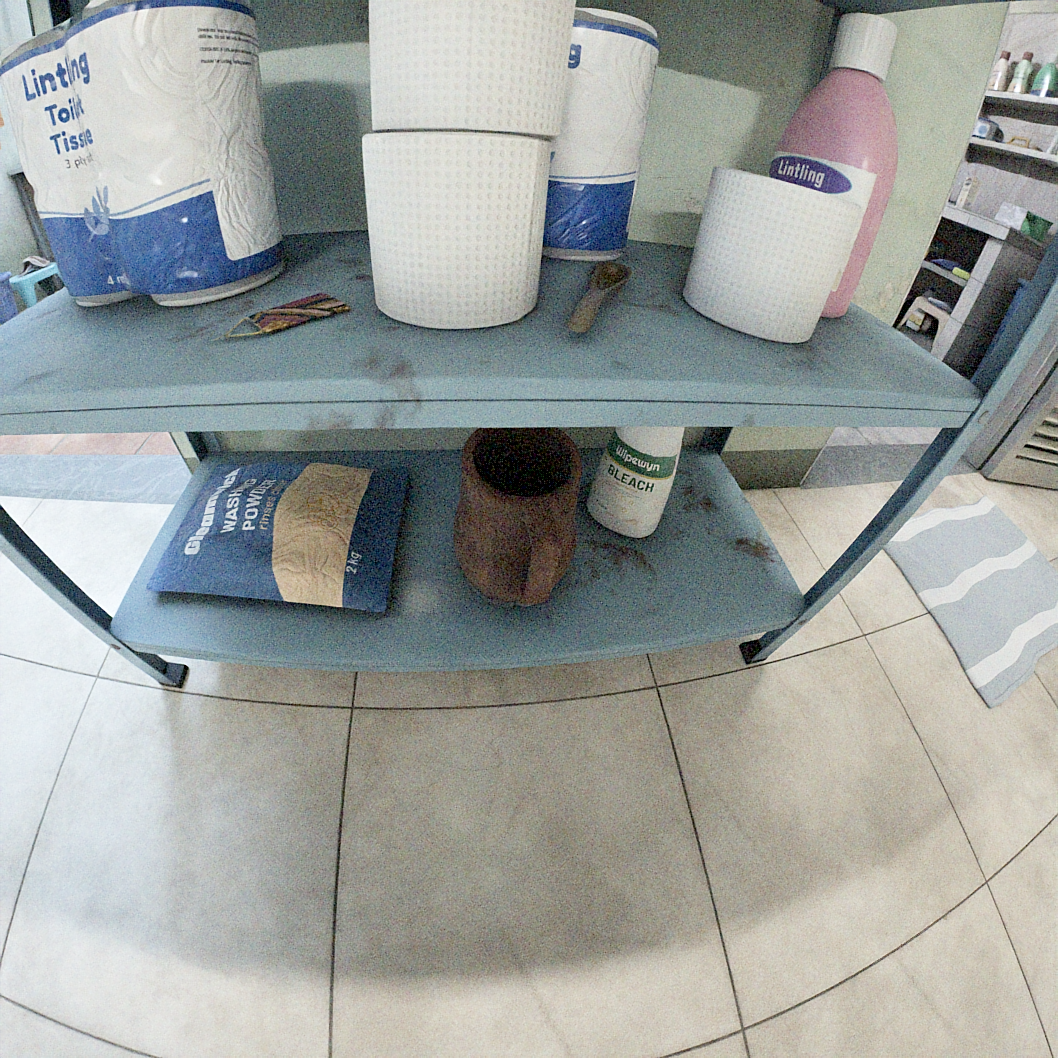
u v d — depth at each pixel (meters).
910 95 0.340
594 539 0.513
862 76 0.209
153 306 0.244
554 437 0.388
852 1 0.247
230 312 0.232
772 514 0.747
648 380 0.192
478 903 0.298
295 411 0.183
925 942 0.207
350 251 0.343
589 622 0.424
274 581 0.389
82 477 0.672
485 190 0.176
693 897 0.298
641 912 0.291
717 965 0.241
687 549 0.506
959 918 0.213
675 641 0.410
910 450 0.948
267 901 0.269
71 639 0.432
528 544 0.355
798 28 0.307
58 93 0.148
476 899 0.301
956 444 0.251
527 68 0.150
